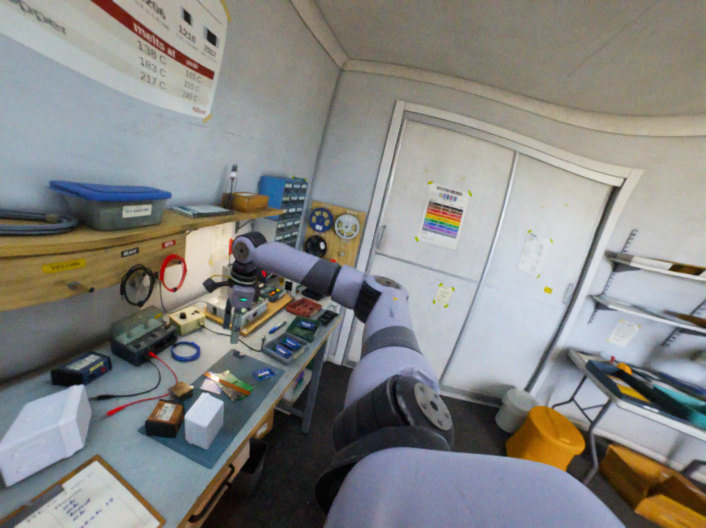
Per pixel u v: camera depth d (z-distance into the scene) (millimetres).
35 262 421
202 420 512
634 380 1494
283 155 1608
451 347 2194
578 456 1739
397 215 2077
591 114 1491
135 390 612
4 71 485
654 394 1396
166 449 502
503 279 2017
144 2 619
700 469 1888
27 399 548
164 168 821
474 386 2257
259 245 599
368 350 362
